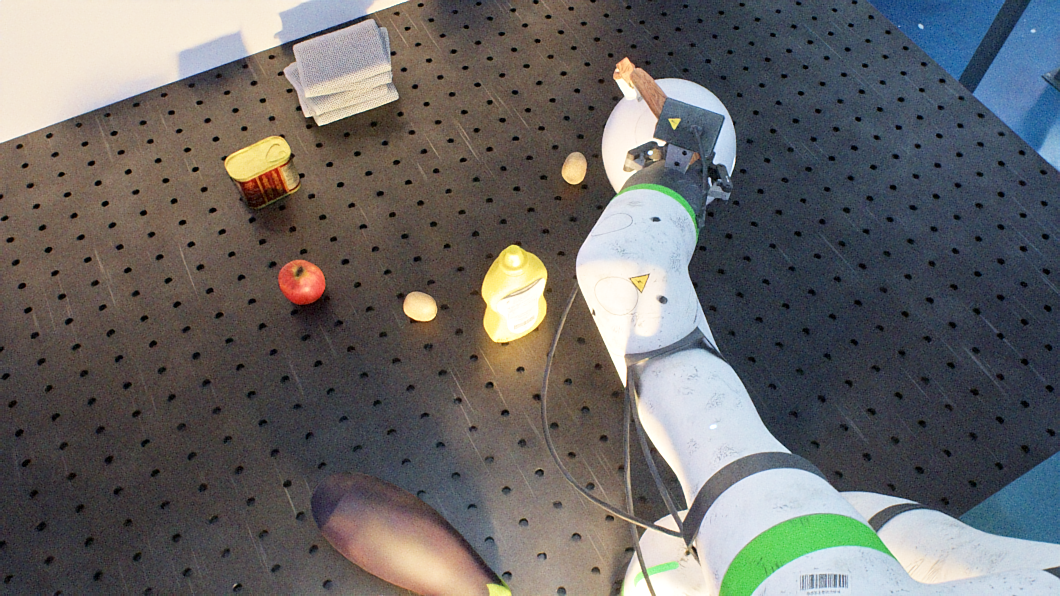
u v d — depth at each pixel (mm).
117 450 1135
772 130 1465
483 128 1454
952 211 1367
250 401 1176
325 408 1171
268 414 1166
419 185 1385
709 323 1250
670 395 752
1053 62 2651
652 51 1561
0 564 1052
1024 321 1263
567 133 1450
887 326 1250
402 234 1332
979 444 1151
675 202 841
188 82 1508
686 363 777
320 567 1055
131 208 1355
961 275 1300
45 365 1203
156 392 1182
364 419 1163
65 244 1316
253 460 1130
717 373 761
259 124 1455
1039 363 1219
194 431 1151
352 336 1233
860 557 502
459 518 1091
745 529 554
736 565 542
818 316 1258
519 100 1491
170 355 1213
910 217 1360
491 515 1093
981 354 1226
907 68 1544
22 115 1410
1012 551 596
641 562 730
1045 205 1384
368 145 1431
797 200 1376
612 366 1211
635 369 817
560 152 1426
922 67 1546
